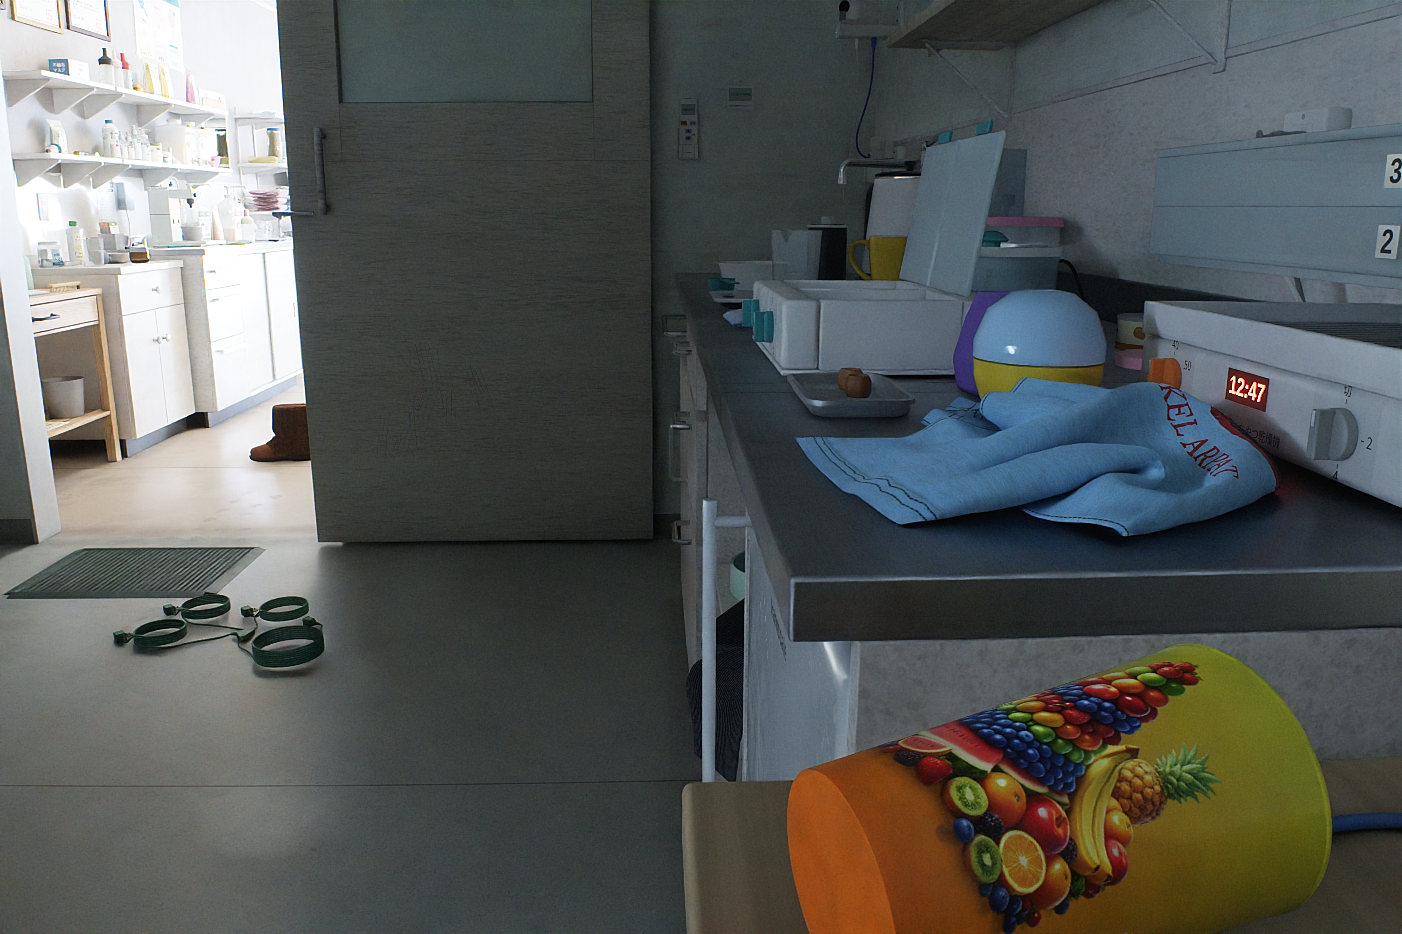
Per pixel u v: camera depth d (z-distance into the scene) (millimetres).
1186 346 710
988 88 2021
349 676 2324
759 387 895
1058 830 251
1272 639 449
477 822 1768
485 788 1875
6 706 2151
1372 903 314
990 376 733
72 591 2818
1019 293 731
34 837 1694
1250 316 767
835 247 2002
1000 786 256
